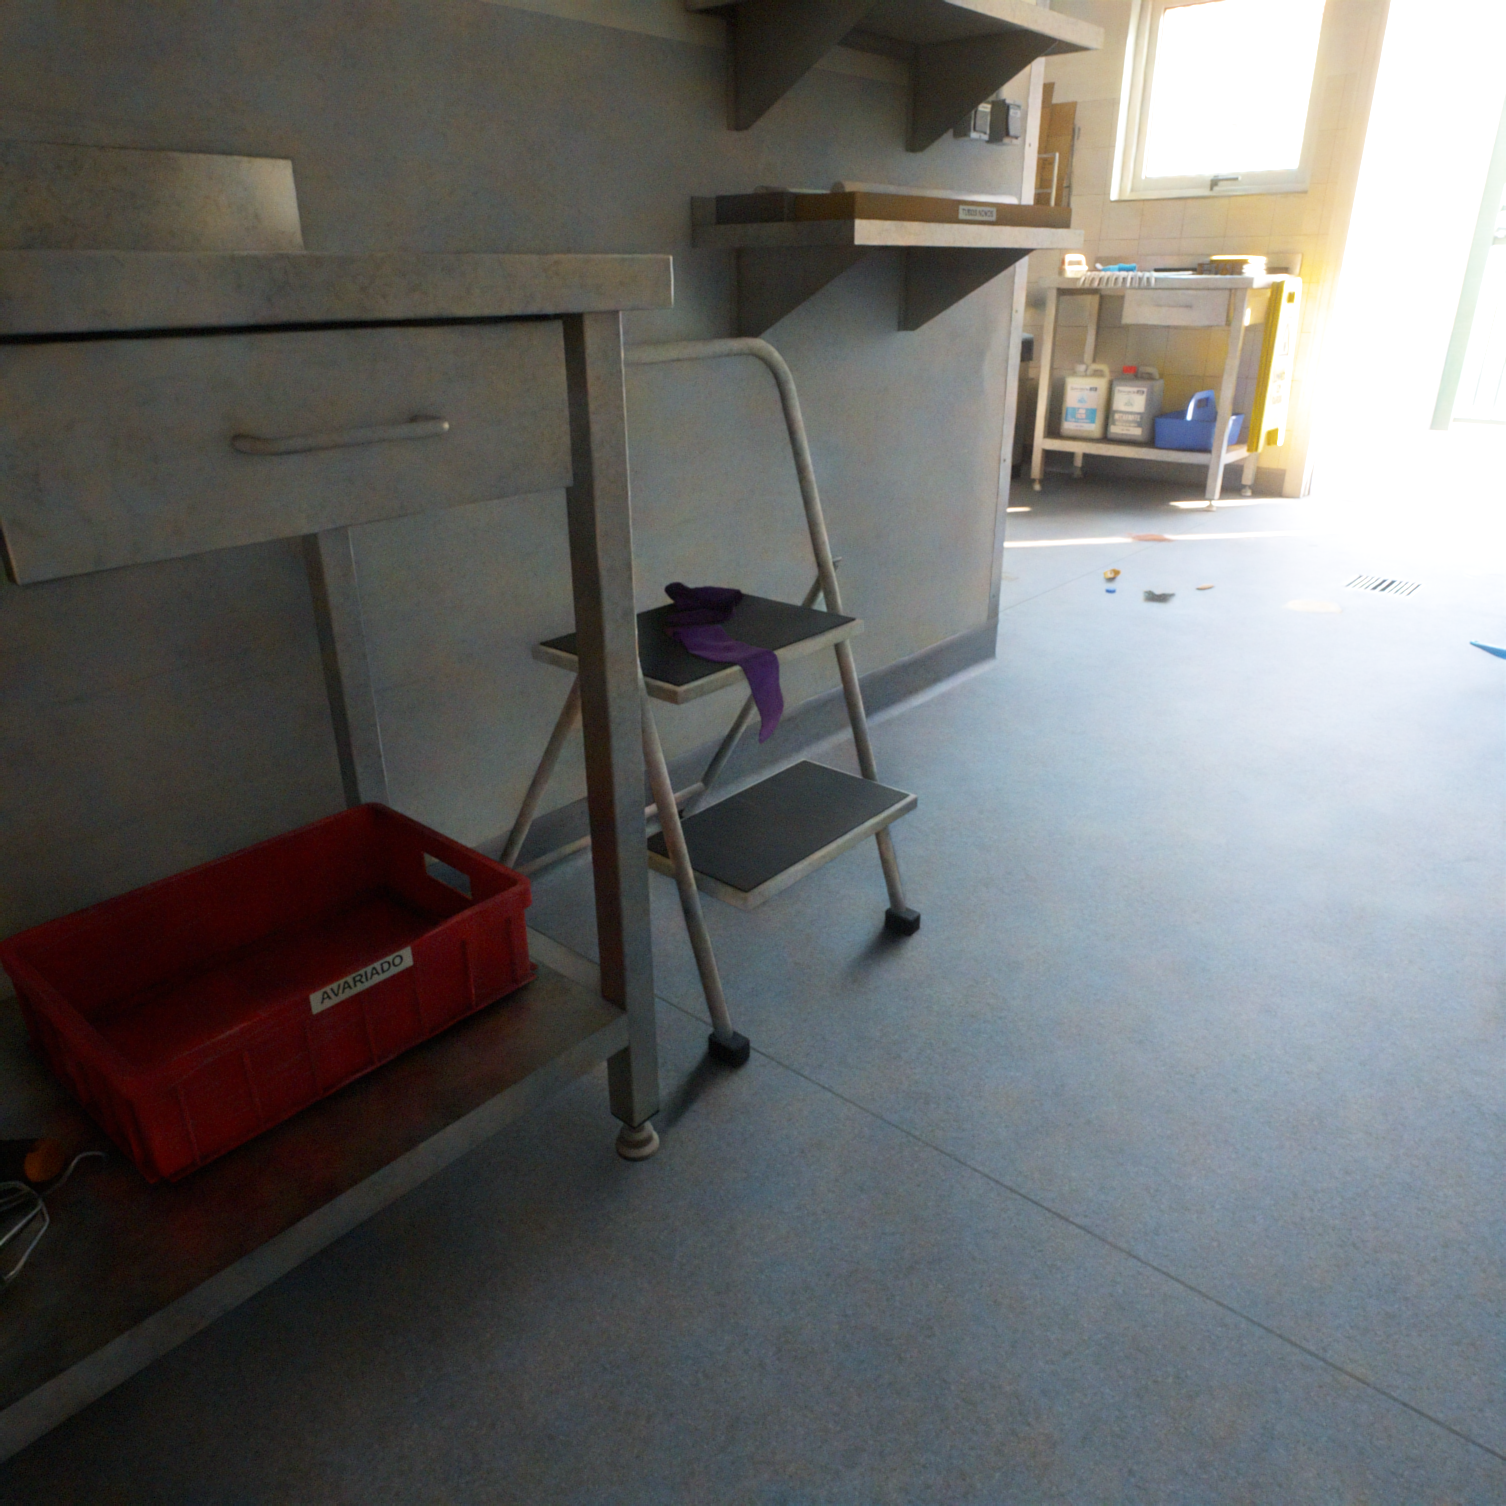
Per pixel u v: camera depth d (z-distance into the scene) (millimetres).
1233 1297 1045
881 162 1950
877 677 2357
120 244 1080
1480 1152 1214
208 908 1177
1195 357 4763
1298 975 1520
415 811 1544
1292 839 1882
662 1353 995
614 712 1004
